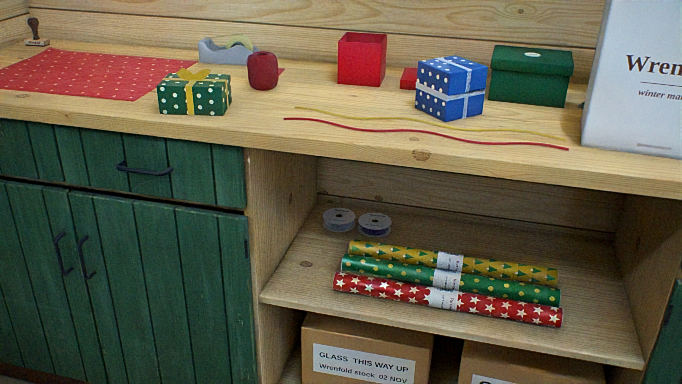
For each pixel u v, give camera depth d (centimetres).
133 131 122.0
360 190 174.0
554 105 129.7
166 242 134.8
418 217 171.4
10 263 150.9
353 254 151.4
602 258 154.2
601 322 131.8
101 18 170.5
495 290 136.7
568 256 154.8
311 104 129.2
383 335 148.0
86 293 148.7
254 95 133.9
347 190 175.1
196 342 146.5
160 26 167.0
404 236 162.2
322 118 121.8
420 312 134.0
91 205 135.6
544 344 125.3
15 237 146.3
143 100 129.9
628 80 103.9
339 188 175.5
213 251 132.5
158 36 168.5
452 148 109.4
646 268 128.2
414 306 135.9
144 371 156.2
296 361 170.5
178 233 132.8
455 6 145.2
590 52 142.1
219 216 127.9
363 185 173.1
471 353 142.8
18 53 162.2
